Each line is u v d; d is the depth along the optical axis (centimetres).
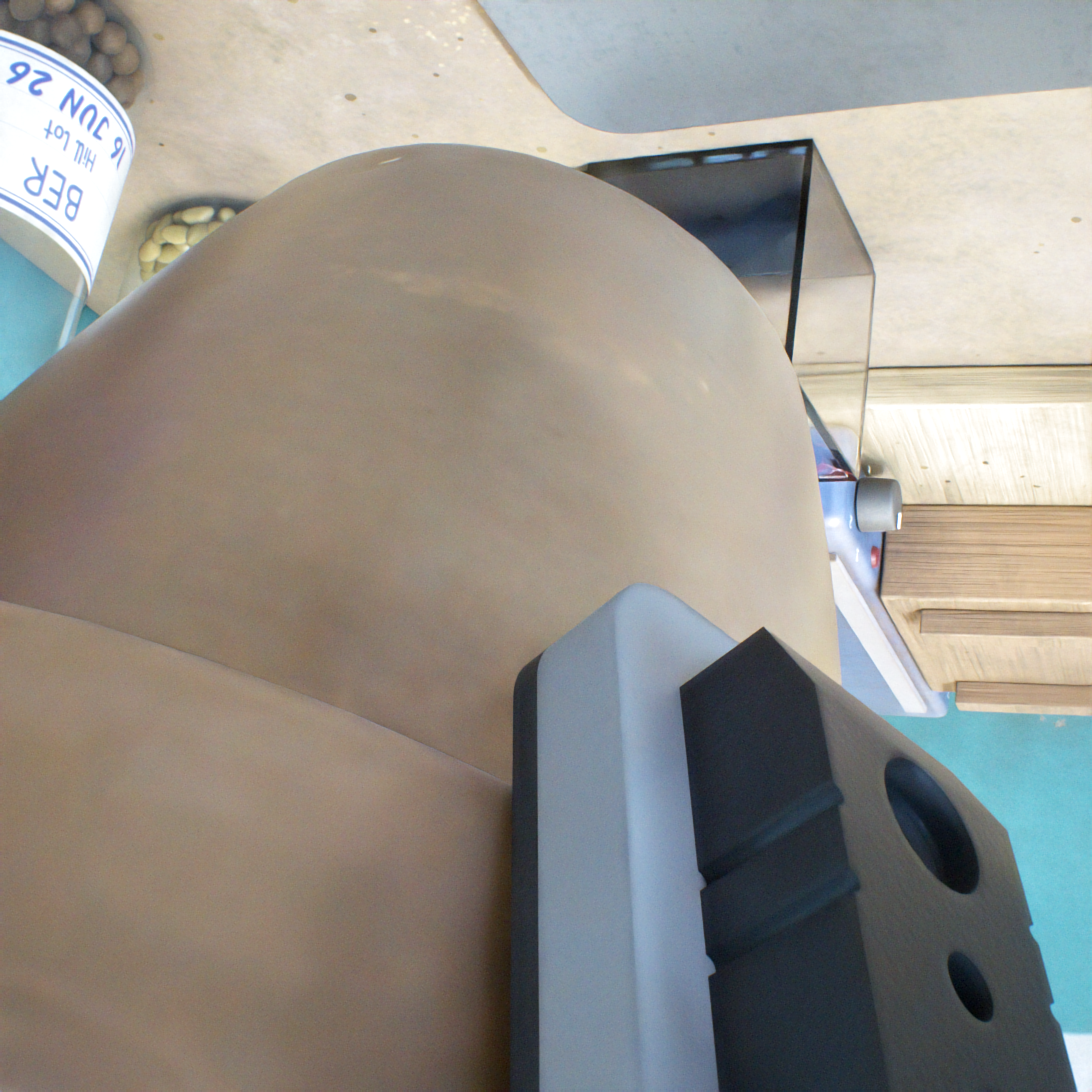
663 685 6.6
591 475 9.9
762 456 11.8
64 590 7.8
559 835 6.0
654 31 37.5
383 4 40.8
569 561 9.2
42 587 7.9
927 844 6.4
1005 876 6.3
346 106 45.9
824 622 11.8
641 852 5.7
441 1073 5.9
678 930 5.5
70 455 9.1
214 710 6.6
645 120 41.3
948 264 49.2
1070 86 36.5
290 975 5.9
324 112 46.4
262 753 6.5
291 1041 5.8
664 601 7.1
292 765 6.5
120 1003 5.6
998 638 62.4
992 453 58.5
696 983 5.4
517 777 6.5
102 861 6.0
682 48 38.0
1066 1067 5.6
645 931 5.4
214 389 9.6
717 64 38.4
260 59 44.0
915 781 6.3
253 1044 5.7
